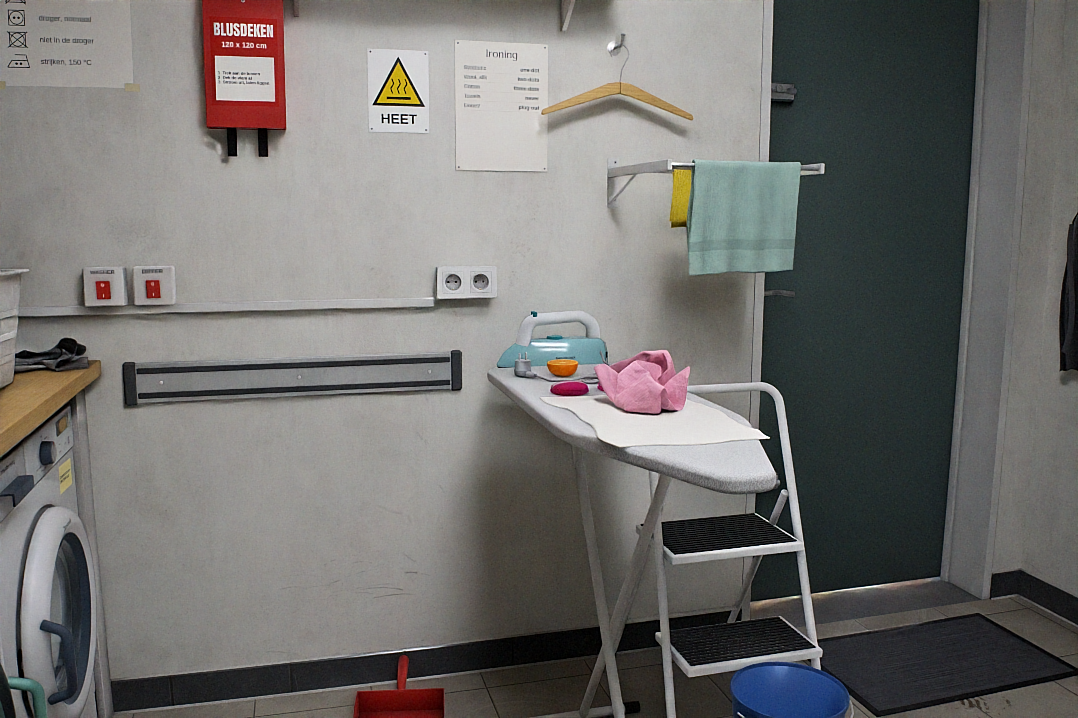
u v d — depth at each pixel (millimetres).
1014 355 2800
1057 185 2735
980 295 2877
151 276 2058
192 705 2261
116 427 2125
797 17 2642
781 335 2784
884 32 2726
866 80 2734
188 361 2139
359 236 2212
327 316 2220
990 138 2802
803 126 2699
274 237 2158
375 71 2160
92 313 2058
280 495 2253
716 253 2031
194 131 2075
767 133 2461
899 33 2741
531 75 2260
